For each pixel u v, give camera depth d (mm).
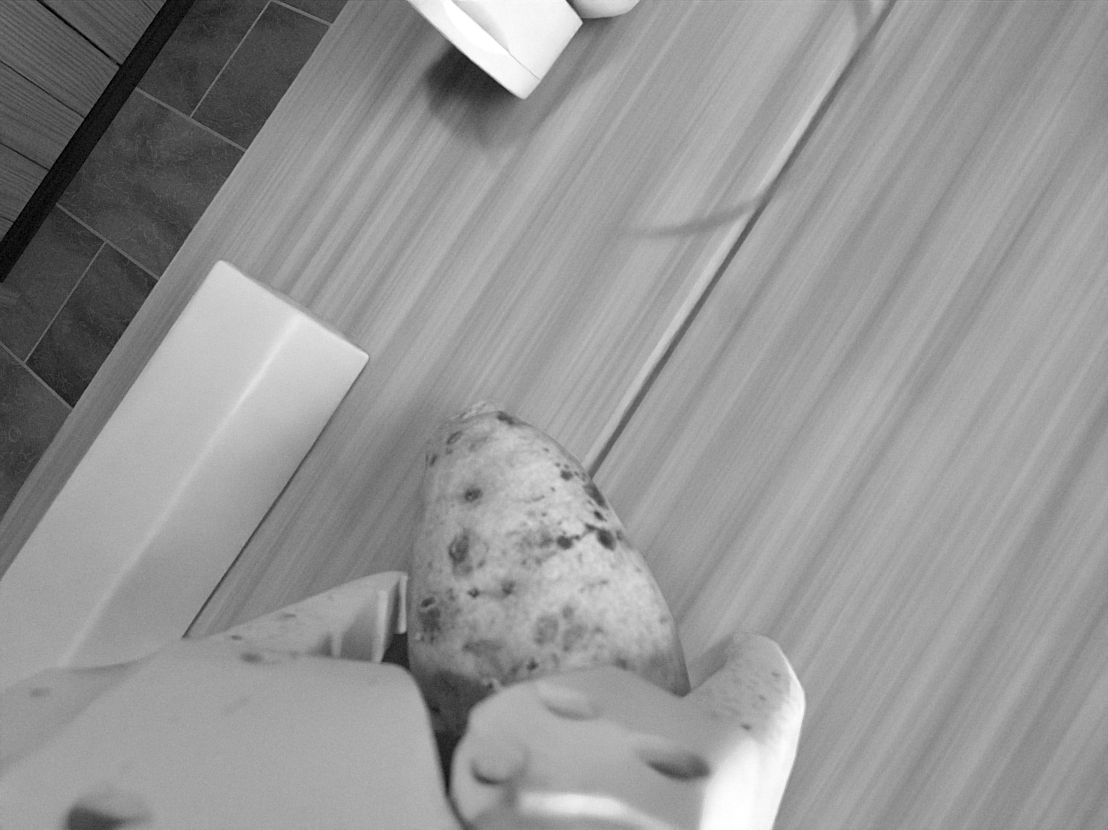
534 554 106
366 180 186
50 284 1286
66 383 1218
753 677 95
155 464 144
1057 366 130
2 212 1202
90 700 54
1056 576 123
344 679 53
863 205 147
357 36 199
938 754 122
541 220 168
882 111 151
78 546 146
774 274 149
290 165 195
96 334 1224
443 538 112
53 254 1302
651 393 151
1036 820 116
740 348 148
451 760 54
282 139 198
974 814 118
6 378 1264
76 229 1299
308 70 201
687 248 156
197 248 198
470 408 130
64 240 1302
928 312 139
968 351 135
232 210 197
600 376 155
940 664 125
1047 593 123
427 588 110
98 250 1269
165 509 141
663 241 158
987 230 139
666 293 155
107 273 1250
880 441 136
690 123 163
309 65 202
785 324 146
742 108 160
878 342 140
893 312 141
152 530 140
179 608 161
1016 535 126
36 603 146
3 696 57
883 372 139
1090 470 125
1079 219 135
